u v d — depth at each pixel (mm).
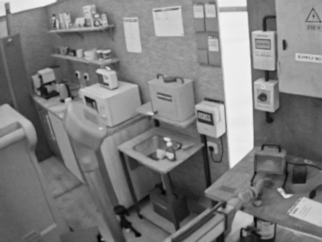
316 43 1257
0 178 1349
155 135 2246
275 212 1213
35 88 3368
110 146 2161
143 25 2182
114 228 856
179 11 1895
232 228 2138
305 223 1099
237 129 2396
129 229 2125
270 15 1472
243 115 2312
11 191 1415
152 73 2273
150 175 2547
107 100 2147
